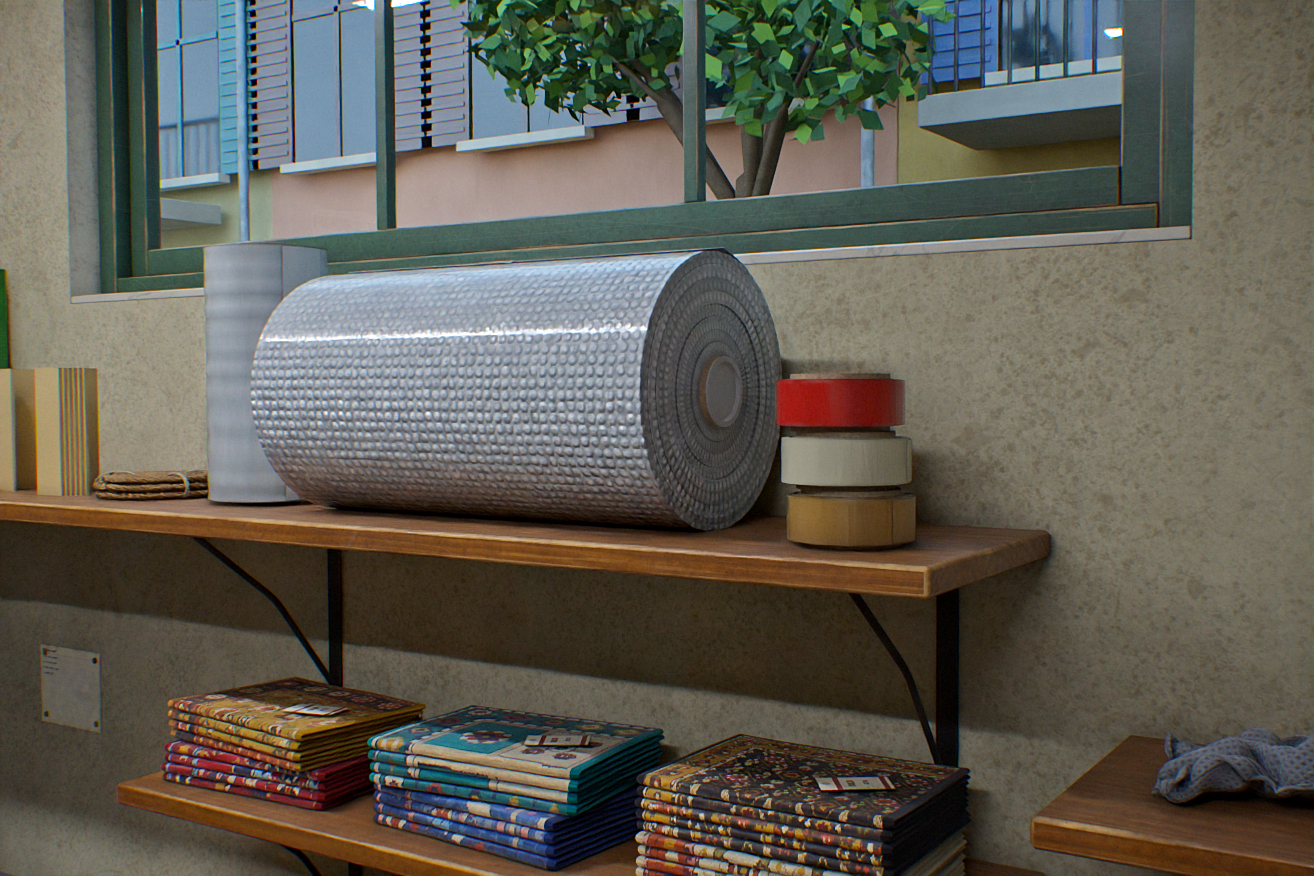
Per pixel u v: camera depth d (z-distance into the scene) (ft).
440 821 4.502
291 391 4.572
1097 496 4.083
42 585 6.940
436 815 4.508
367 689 5.738
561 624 5.178
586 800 4.304
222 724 5.054
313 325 4.596
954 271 4.295
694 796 3.963
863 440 3.622
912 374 4.383
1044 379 4.155
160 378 6.382
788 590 4.653
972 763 4.325
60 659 6.877
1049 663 4.180
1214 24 3.858
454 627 5.466
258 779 4.977
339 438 4.498
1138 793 3.463
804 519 3.688
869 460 3.628
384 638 5.675
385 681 5.681
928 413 4.359
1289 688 3.819
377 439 4.407
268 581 6.039
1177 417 3.952
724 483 4.228
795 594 4.639
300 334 4.607
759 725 4.733
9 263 6.987
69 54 6.697
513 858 4.309
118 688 6.639
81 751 6.817
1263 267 3.814
